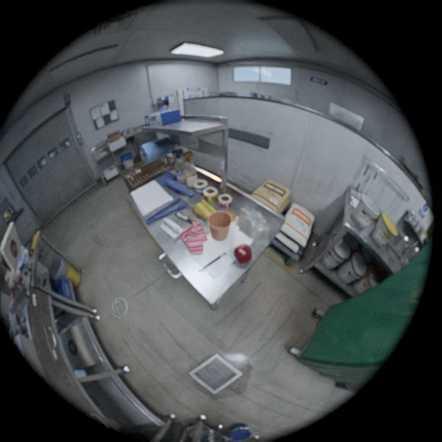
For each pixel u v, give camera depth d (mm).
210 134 498
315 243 1453
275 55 1267
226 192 821
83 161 2253
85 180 2571
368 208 467
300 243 1102
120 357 738
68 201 2414
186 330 1007
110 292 1215
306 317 939
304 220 1201
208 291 483
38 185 1491
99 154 2145
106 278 1324
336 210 1075
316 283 1150
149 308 1138
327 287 1084
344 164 774
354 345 205
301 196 1389
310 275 1226
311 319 909
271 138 1263
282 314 1020
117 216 2000
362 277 681
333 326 516
